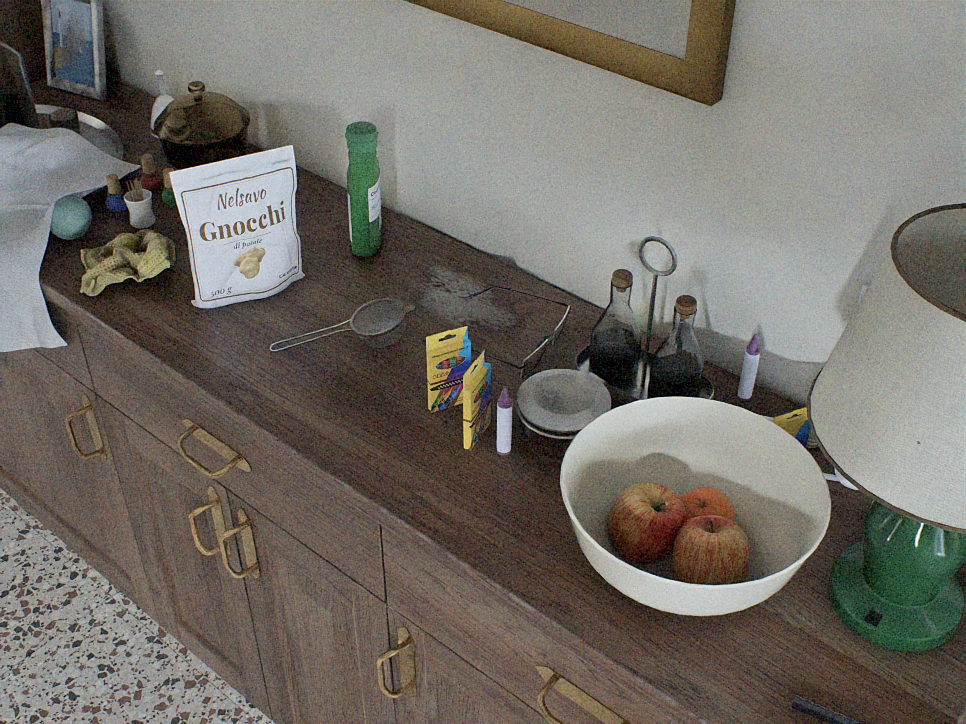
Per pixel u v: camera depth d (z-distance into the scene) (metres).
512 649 1.214
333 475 1.265
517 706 1.270
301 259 1.536
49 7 1.949
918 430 0.878
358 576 1.375
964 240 0.977
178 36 1.868
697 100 1.227
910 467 0.892
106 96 1.980
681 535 1.103
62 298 1.529
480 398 1.276
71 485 1.949
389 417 1.340
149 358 1.435
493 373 1.403
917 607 1.084
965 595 1.134
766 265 1.306
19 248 1.604
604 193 1.417
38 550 2.294
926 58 1.064
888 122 1.121
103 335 1.497
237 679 1.864
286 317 1.491
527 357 1.367
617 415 1.186
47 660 2.086
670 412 1.204
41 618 2.161
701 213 1.331
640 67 1.253
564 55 1.319
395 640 1.394
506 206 1.546
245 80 1.804
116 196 1.675
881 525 1.050
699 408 1.200
